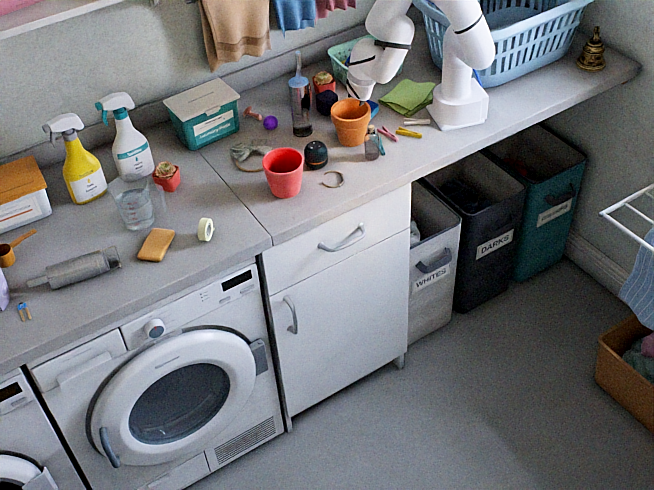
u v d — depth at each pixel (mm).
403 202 2136
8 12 1720
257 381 2276
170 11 2118
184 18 2153
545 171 2921
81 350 1815
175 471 2320
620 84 2461
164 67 2208
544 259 2947
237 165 2109
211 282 1929
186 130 2121
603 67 2345
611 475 2367
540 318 2826
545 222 2781
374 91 2338
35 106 2066
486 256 2701
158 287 1806
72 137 1919
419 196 2684
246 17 2155
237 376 2139
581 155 2716
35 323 1749
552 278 2963
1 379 1737
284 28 2252
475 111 2158
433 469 2419
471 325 2823
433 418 2551
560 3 2432
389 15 1868
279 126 2239
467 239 2589
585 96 2289
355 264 2180
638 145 2501
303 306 2163
